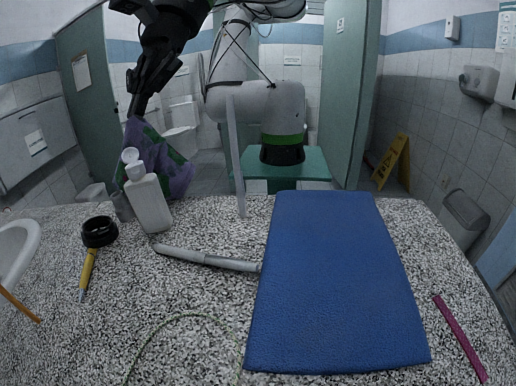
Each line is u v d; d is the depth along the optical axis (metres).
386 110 2.296
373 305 0.156
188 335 0.138
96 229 0.233
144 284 0.171
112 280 0.169
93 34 0.622
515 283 0.619
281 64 2.208
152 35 0.166
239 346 0.135
